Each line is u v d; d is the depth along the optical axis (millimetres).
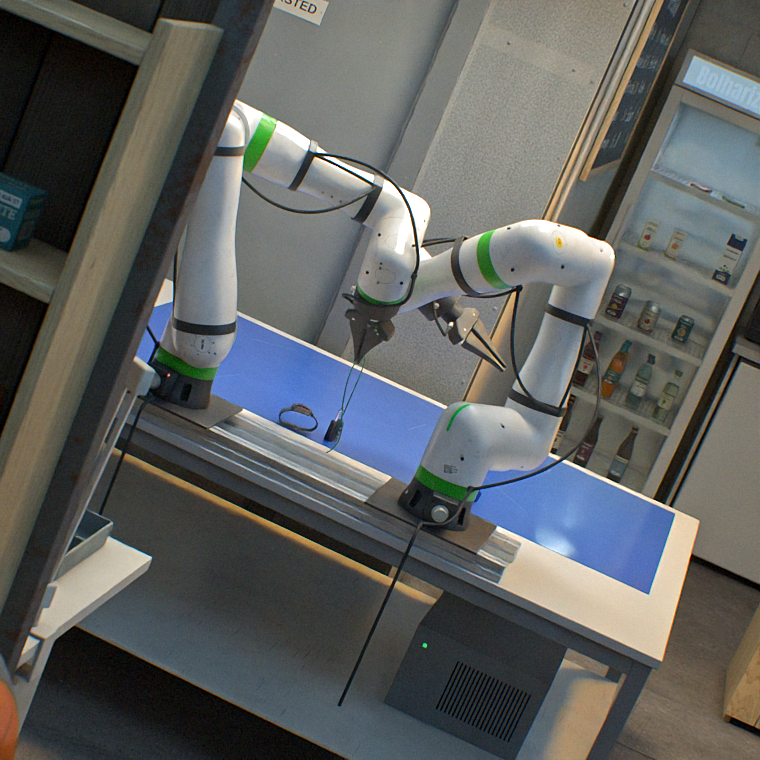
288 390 4474
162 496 4936
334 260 5174
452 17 4891
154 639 4023
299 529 5211
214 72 2232
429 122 4937
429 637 4137
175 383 3810
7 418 2369
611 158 6281
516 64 4875
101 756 3904
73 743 3909
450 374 5047
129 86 2267
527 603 3659
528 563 3892
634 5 4805
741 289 7091
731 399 7188
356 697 4156
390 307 3757
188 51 2124
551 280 3700
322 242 5173
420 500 3734
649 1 5000
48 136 2295
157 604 4217
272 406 4279
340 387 4706
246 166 3732
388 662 4436
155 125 2131
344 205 3709
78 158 2291
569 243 3672
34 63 2284
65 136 2291
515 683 4106
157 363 3801
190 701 4343
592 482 4795
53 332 2119
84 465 2353
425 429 4637
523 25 4855
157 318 4642
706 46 7567
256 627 4321
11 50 2288
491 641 4207
